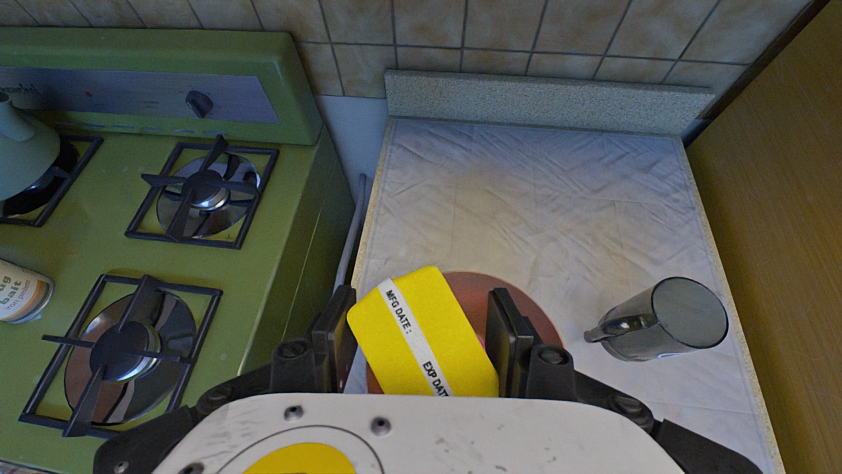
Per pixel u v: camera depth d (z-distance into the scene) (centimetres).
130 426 44.6
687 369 41.7
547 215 53.1
